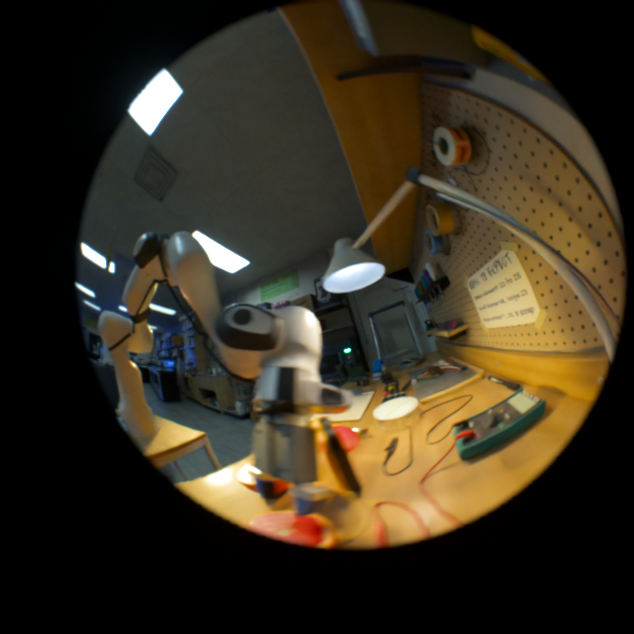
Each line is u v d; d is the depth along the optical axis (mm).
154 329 3767
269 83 538
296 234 2304
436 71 98
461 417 216
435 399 356
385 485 98
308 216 2060
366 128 304
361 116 271
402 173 463
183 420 925
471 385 333
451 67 87
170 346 3045
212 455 146
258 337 177
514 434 69
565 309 90
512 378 219
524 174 117
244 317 189
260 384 150
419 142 357
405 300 2233
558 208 79
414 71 115
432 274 640
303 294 2713
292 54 352
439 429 213
